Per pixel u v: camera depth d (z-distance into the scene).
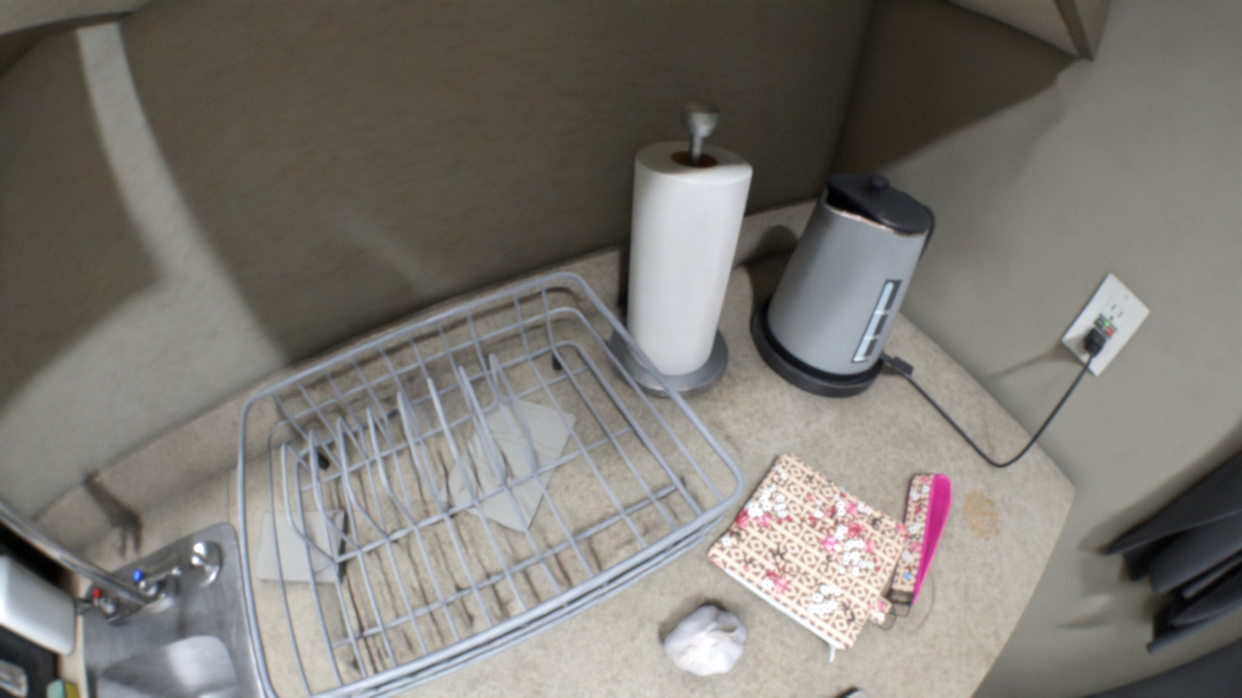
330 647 0.241
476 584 0.320
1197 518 0.182
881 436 0.446
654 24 0.324
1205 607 0.141
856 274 0.381
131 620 0.181
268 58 0.173
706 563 0.348
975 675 0.260
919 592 0.325
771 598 0.318
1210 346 0.185
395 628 0.282
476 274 0.423
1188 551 0.186
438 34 0.241
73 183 0.097
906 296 0.591
